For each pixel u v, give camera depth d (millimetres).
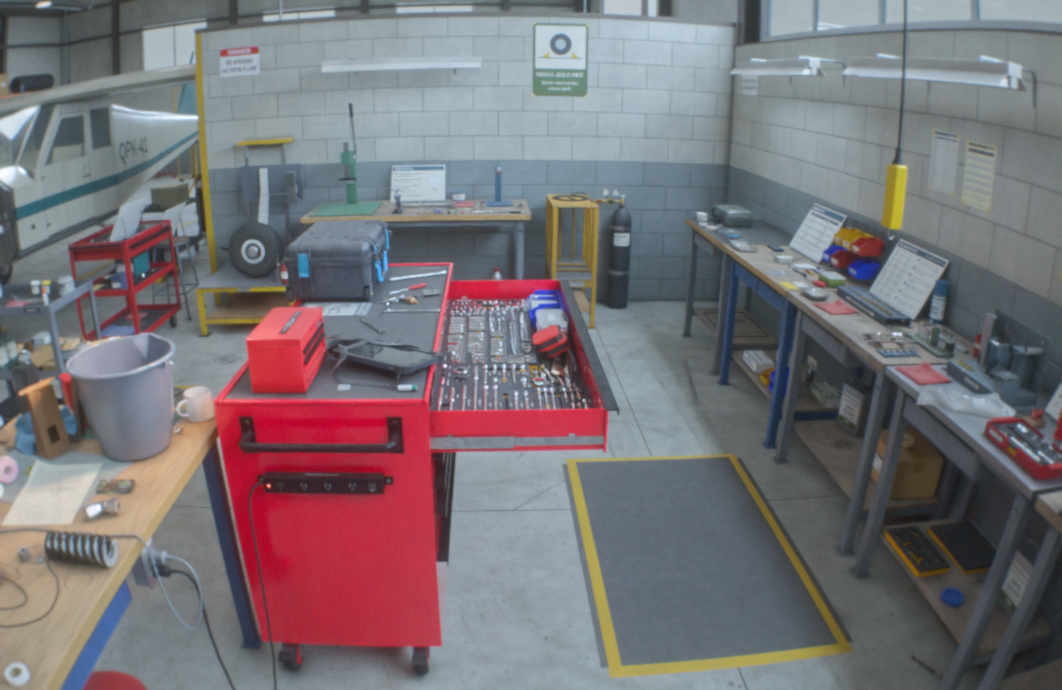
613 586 2677
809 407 3695
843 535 2820
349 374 2039
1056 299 2139
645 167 5850
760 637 2374
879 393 2563
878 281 3302
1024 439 1805
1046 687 1669
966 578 2269
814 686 2135
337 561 2028
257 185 5573
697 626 2448
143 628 2336
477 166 5793
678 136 5768
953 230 2811
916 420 2308
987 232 2559
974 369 2277
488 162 5785
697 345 5216
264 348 1858
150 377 1698
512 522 3105
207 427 1967
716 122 5735
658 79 5597
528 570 2787
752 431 3916
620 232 5795
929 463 2752
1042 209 2186
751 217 4838
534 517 3142
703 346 5197
